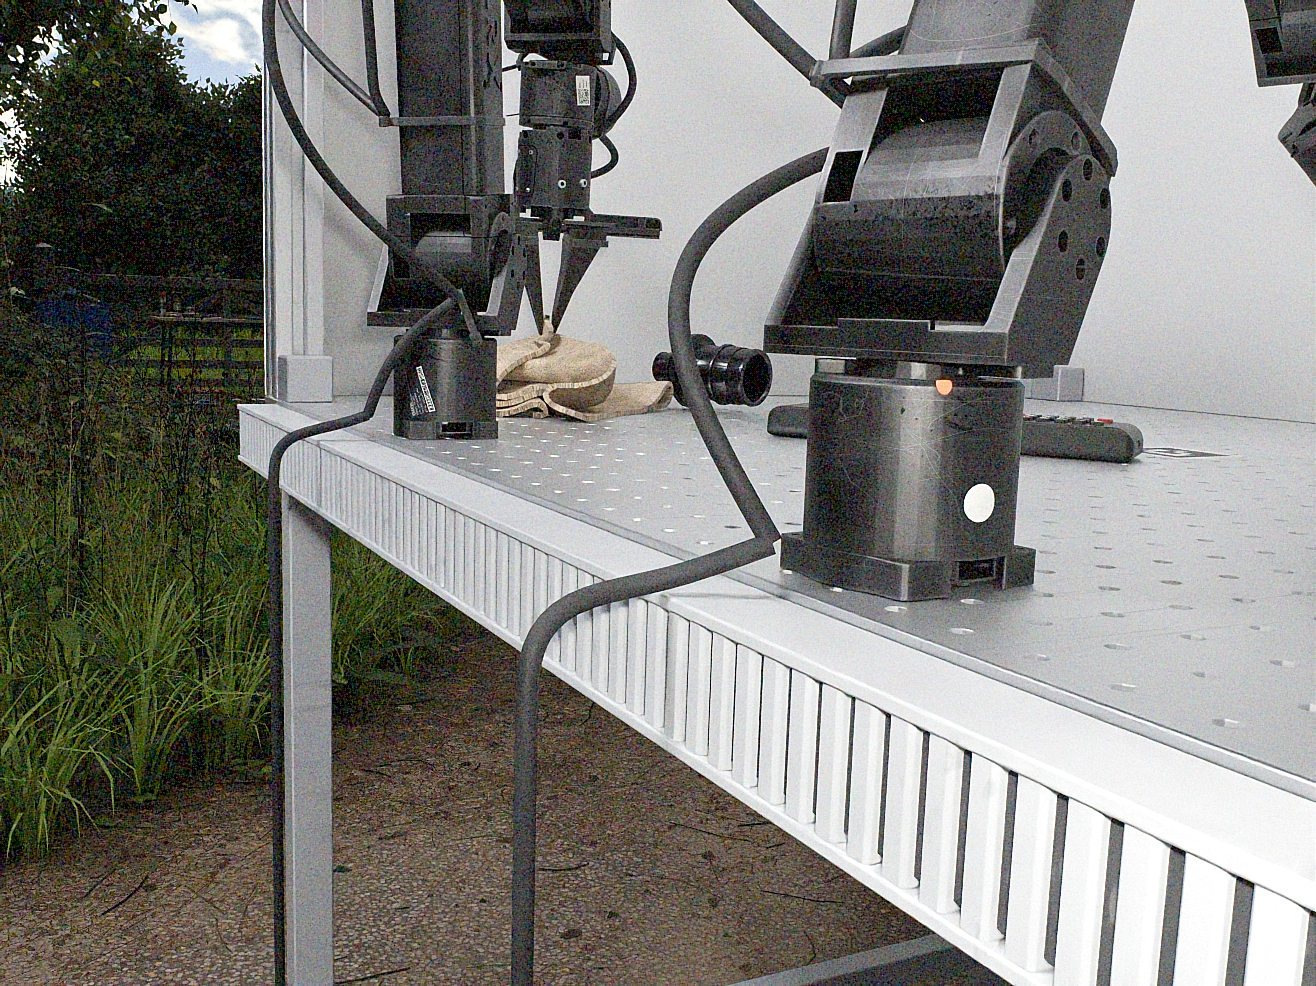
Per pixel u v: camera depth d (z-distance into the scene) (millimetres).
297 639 1044
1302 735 233
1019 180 336
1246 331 1180
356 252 1067
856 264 368
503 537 467
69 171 24246
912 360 343
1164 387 1267
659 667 359
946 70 355
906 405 336
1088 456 727
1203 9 1209
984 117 354
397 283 746
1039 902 227
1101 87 374
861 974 1378
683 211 1202
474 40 707
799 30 1233
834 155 373
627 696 376
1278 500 576
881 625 312
